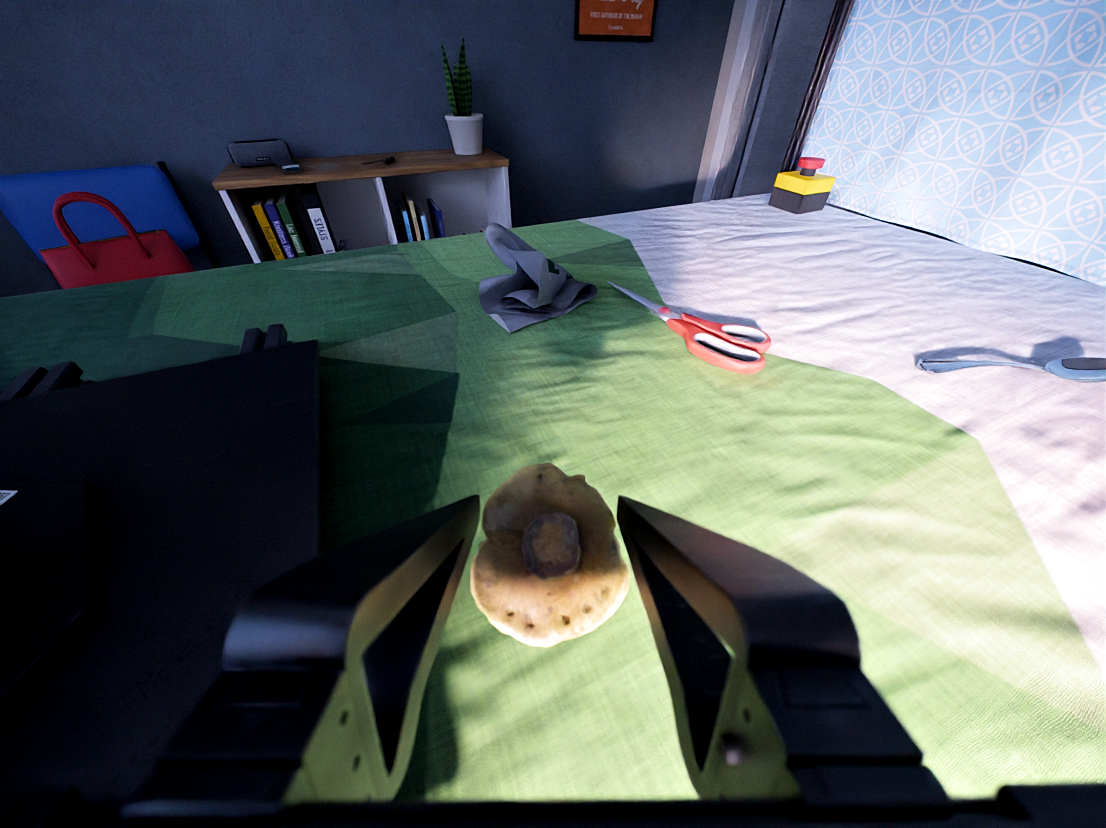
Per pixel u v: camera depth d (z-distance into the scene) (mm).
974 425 303
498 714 168
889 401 324
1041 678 179
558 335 398
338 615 65
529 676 179
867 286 487
